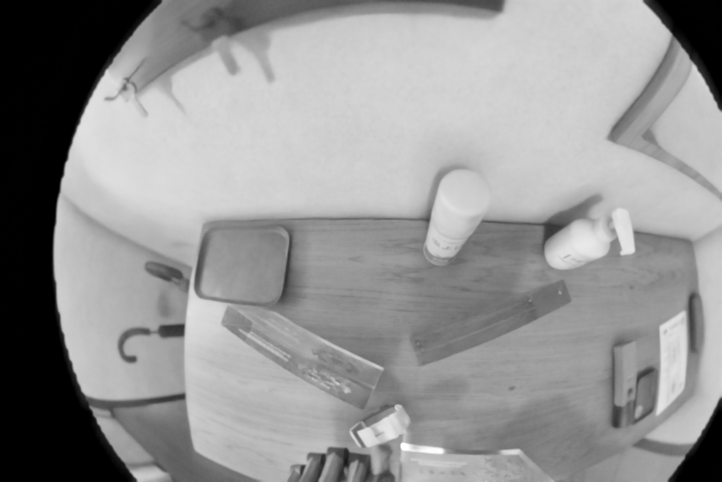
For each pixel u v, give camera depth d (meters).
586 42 0.093
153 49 0.060
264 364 0.315
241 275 0.349
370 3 0.086
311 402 0.301
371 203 0.341
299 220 0.379
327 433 0.288
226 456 0.262
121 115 0.106
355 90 0.161
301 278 0.352
